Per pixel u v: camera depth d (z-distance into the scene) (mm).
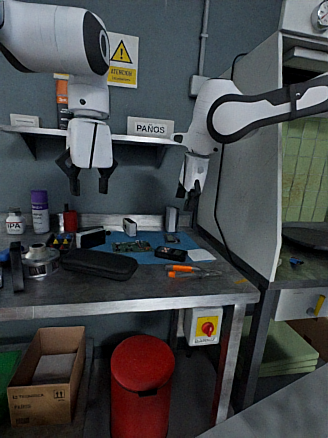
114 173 1143
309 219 1296
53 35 356
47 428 864
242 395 819
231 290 646
